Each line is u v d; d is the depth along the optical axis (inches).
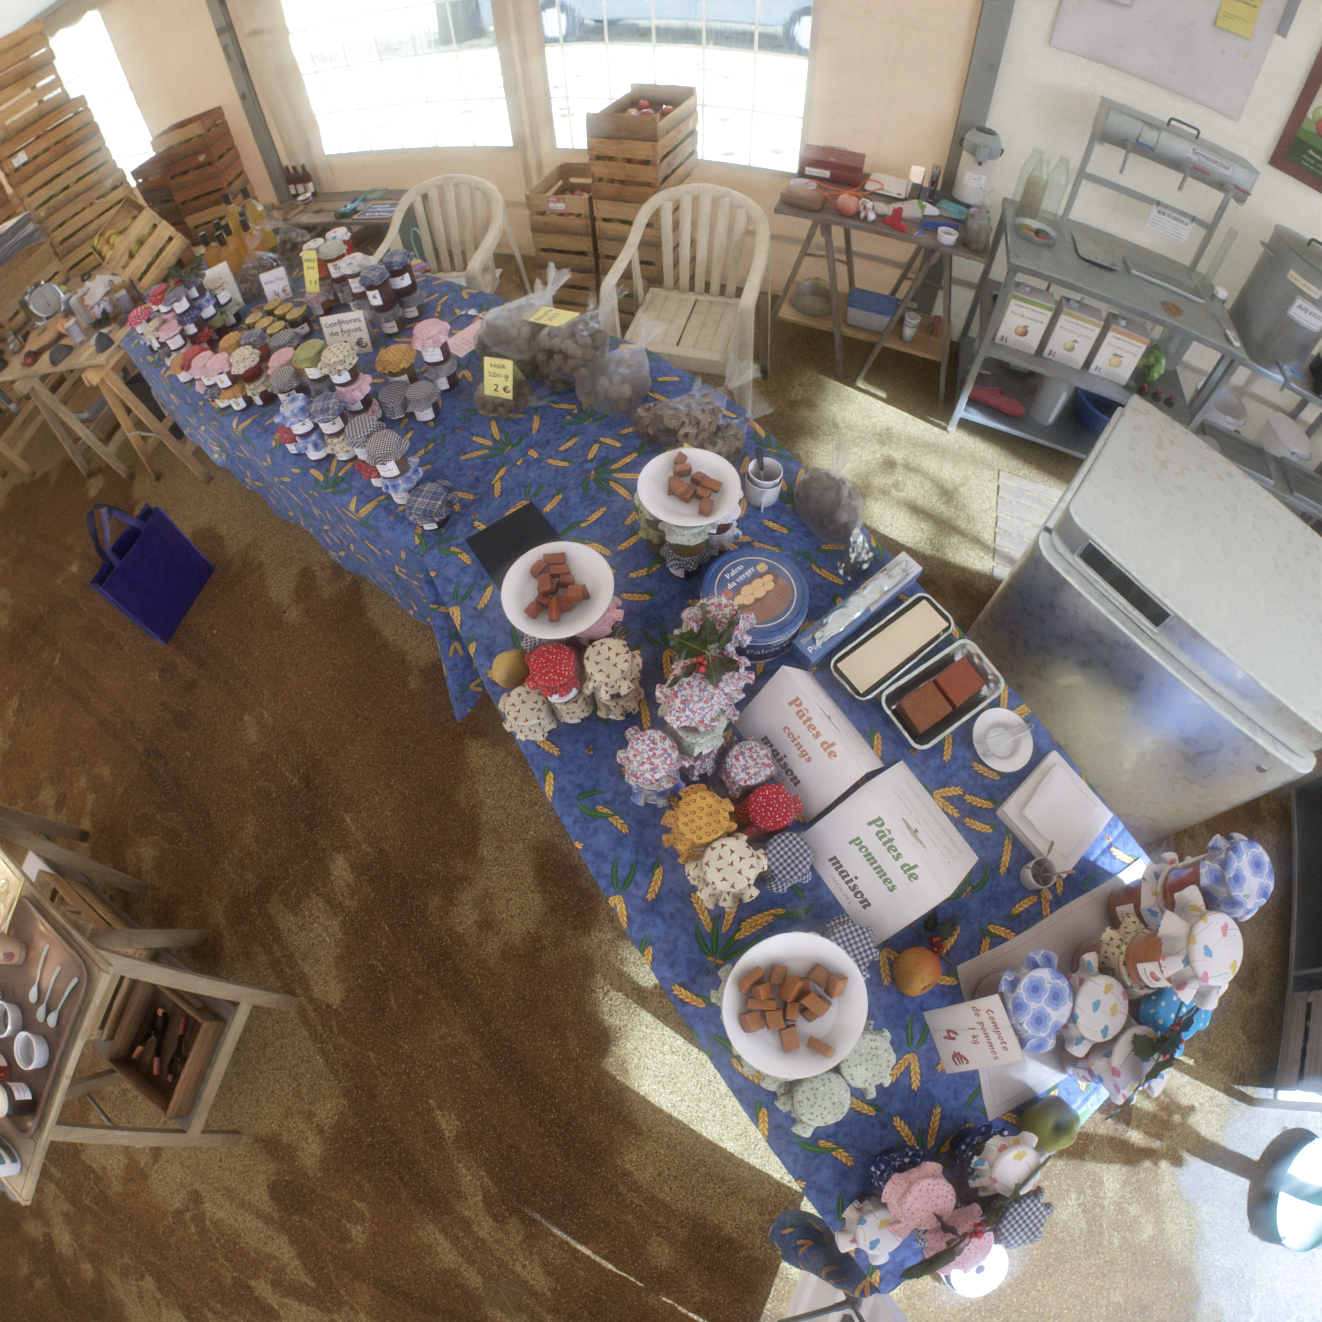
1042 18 58.02
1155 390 79.83
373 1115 52.35
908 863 34.30
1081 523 39.96
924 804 38.11
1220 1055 49.98
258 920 62.26
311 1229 45.07
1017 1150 23.02
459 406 58.73
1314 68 41.63
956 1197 24.95
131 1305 35.63
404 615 82.33
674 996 33.86
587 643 40.40
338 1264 43.31
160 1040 46.64
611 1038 57.23
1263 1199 39.31
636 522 50.80
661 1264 45.27
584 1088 54.67
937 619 44.29
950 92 73.48
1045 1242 42.78
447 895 64.54
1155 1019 26.14
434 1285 43.16
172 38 89.81
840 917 33.23
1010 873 36.45
